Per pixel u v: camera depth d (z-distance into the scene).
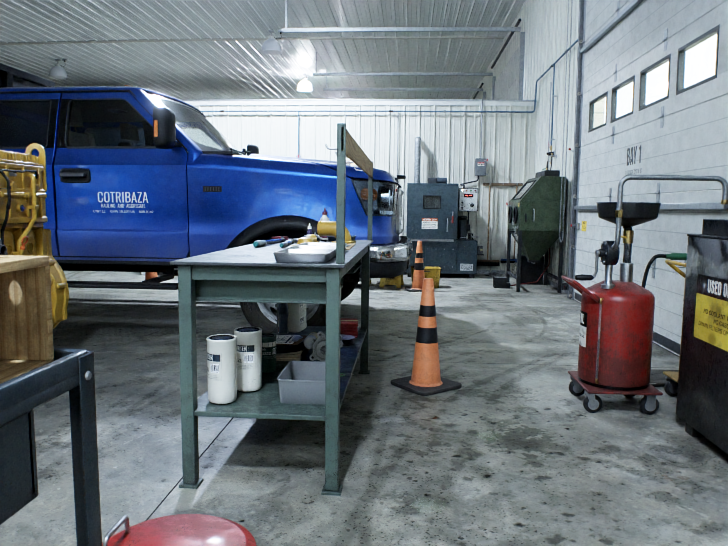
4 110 5.637
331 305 2.215
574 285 3.461
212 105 10.508
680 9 4.584
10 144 5.722
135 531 1.232
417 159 10.147
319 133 10.444
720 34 3.978
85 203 4.870
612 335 3.185
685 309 2.963
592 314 3.255
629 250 3.285
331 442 2.268
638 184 5.414
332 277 2.205
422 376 3.643
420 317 3.661
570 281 3.258
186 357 2.272
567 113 7.434
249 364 2.524
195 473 2.324
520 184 10.272
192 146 4.811
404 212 10.487
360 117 10.368
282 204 4.750
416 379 3.664
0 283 0.755
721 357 2.607
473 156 10.313
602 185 6.434
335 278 2.204
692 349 2.880
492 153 10.288
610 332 3.188
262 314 4.798
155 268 5.685
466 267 9.665
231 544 1.192
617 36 6.011
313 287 2.284
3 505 0.628
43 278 0.752
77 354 0.768
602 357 3.222
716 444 2.628
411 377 3.722
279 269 2.225
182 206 4.819
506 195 10.342
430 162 10.372
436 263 9.687
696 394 2.827
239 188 4.766
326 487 2.287
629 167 5.644
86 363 0.782
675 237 4.637
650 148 5.151
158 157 4.801
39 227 3.496
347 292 6.728
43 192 3.479
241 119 10.495
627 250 3.286
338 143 2.165
